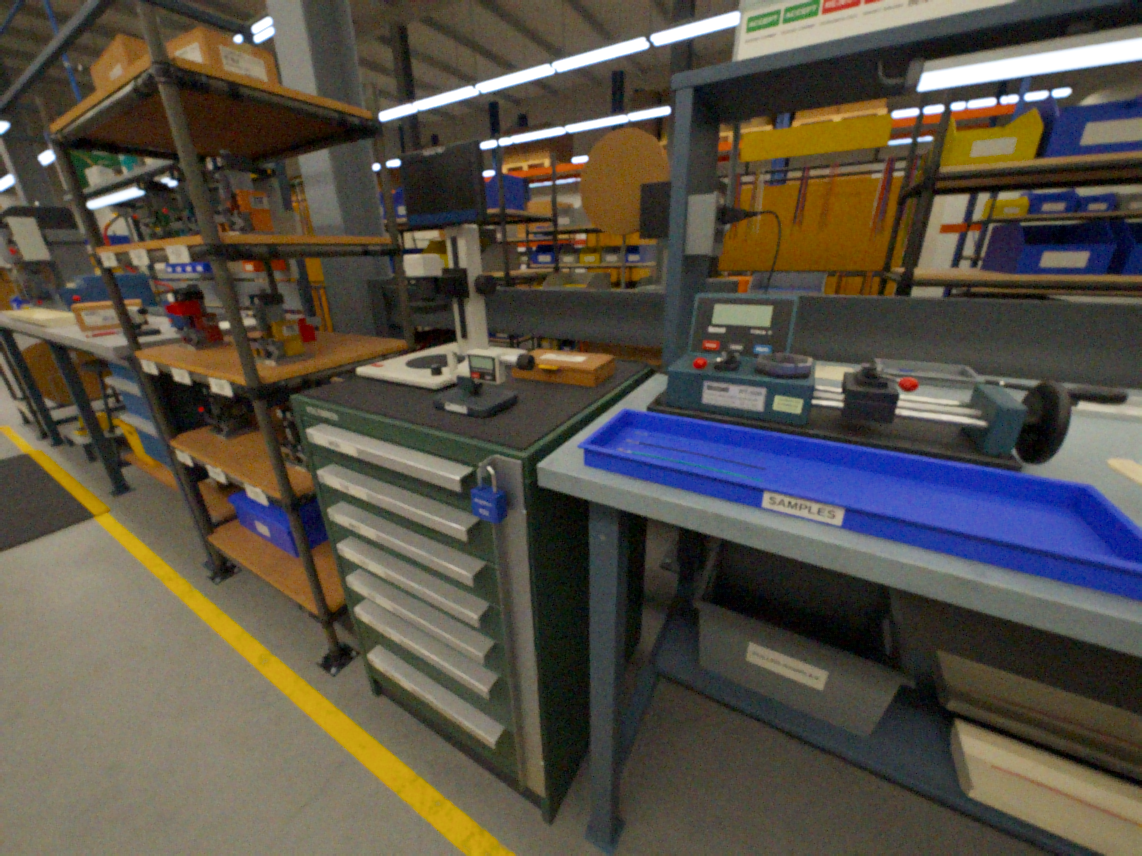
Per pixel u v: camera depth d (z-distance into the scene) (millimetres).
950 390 765
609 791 780
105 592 1552
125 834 878
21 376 2693
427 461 658
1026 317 942
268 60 969
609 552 588
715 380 610
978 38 562
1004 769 782
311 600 1247
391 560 840
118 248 1102
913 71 598
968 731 820
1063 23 522
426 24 8725
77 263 2525
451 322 1851
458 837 870
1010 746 789
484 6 8164
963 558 354
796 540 396
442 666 822
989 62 560
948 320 1016
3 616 1448
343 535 935
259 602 1495
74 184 1143
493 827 885
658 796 929
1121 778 761
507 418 690
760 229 3572
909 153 1757
